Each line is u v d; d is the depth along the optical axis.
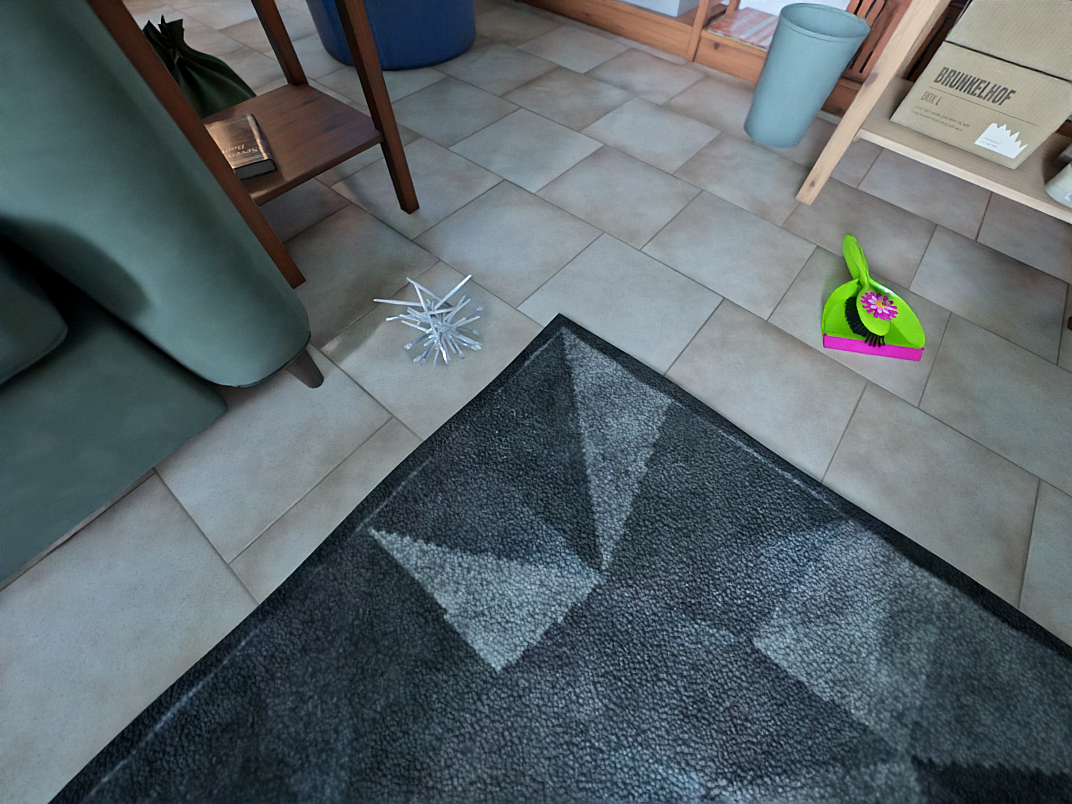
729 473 0.658
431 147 1.098
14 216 0.303
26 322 0.320
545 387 0.725
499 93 1.261
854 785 0.467
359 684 0.502
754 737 0.489
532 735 0.484
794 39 0.952
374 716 0.486
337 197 0.980
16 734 0.465
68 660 0.504
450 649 0.524
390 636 0.530
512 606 0.549
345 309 0.805
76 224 0.322
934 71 0.818
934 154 0.852
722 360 0.775
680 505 0.630
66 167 0.295
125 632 0.522
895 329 0.828
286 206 0.958
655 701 0.505
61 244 0.331
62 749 0.461
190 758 0.458
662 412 0.709
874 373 0.774
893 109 0.946
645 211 0.989
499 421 0.689
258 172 0.708
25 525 0.434
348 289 0.832
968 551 0.612
